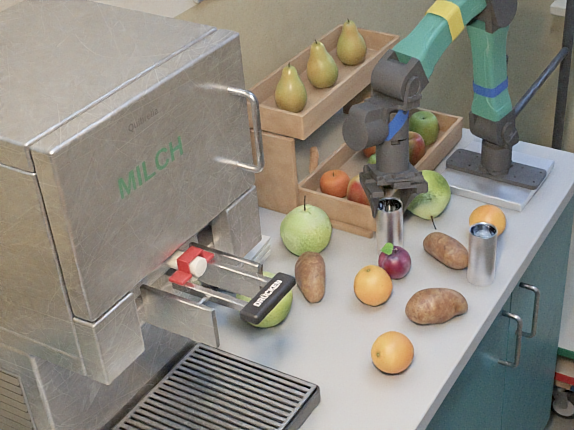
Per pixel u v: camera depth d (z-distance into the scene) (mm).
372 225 1762
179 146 1119
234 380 1415
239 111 1217
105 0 1466
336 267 1695
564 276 2178
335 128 2119
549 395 2381
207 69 1132
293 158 1753
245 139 1246
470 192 1868
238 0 1784
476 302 1611
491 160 1882
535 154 2016
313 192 1790
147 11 1560
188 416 1355
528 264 1750
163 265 1224
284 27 1955
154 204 1104
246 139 1248
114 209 1041
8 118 990
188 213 1171
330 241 1761
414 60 1534
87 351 1093
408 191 1641
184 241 1178
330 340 1534
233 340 1537
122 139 1024
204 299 1154
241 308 1139
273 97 1858
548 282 2039
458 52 2892
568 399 2547
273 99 1851
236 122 1217
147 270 1123
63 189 961
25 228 1020
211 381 1416
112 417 1344
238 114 1216
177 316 1168
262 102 1837
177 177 1131
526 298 1891
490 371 1775
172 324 1182
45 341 1125
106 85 1052
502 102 1795
